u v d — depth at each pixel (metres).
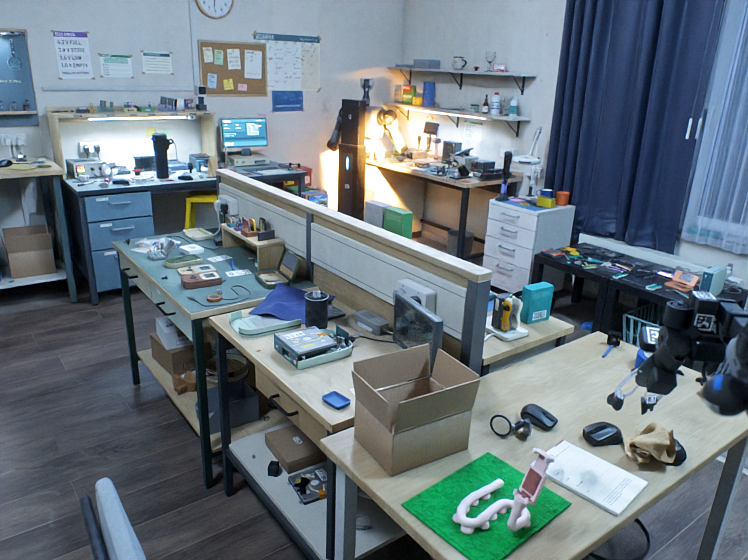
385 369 1.438
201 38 4.496
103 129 4.278
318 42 5.083
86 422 2.717
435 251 1.825
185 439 2.626
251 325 1.994
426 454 1.347
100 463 2.451
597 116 4.069
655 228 3.912
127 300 2.878
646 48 3.651
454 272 1.713
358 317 2.018
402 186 5.482
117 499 1.002
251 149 4.814
